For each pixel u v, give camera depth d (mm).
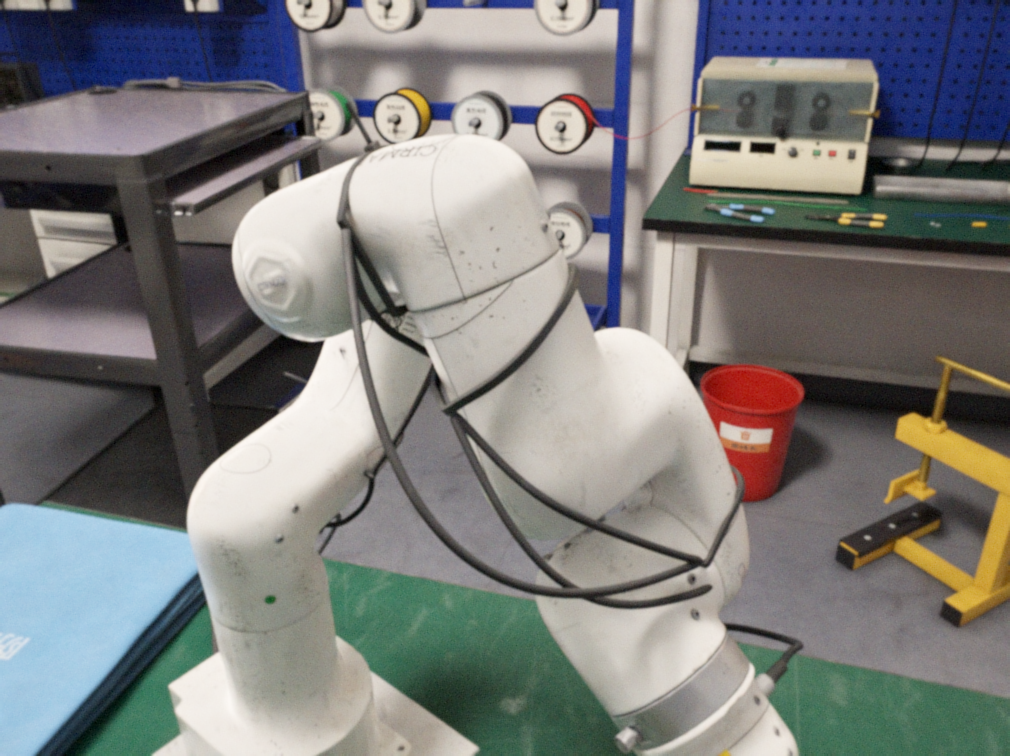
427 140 390
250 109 1820
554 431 396
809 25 2315
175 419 1647
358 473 601
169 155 1496
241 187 1654
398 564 2114
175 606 818
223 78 2916
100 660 738
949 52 2245
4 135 1609
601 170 2706
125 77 3030
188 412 1632
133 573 848
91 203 1536
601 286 2878
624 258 2810
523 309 383
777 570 2070
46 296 1924
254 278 423
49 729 676
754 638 1872
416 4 2355
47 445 2647
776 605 1963
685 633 431
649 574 437
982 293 2523
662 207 2009
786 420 2202
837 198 2049
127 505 2022
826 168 2040
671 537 451
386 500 2356
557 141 2321
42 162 1462
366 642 809
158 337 1568
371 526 2252
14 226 3554
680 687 423
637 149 2643
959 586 1982
